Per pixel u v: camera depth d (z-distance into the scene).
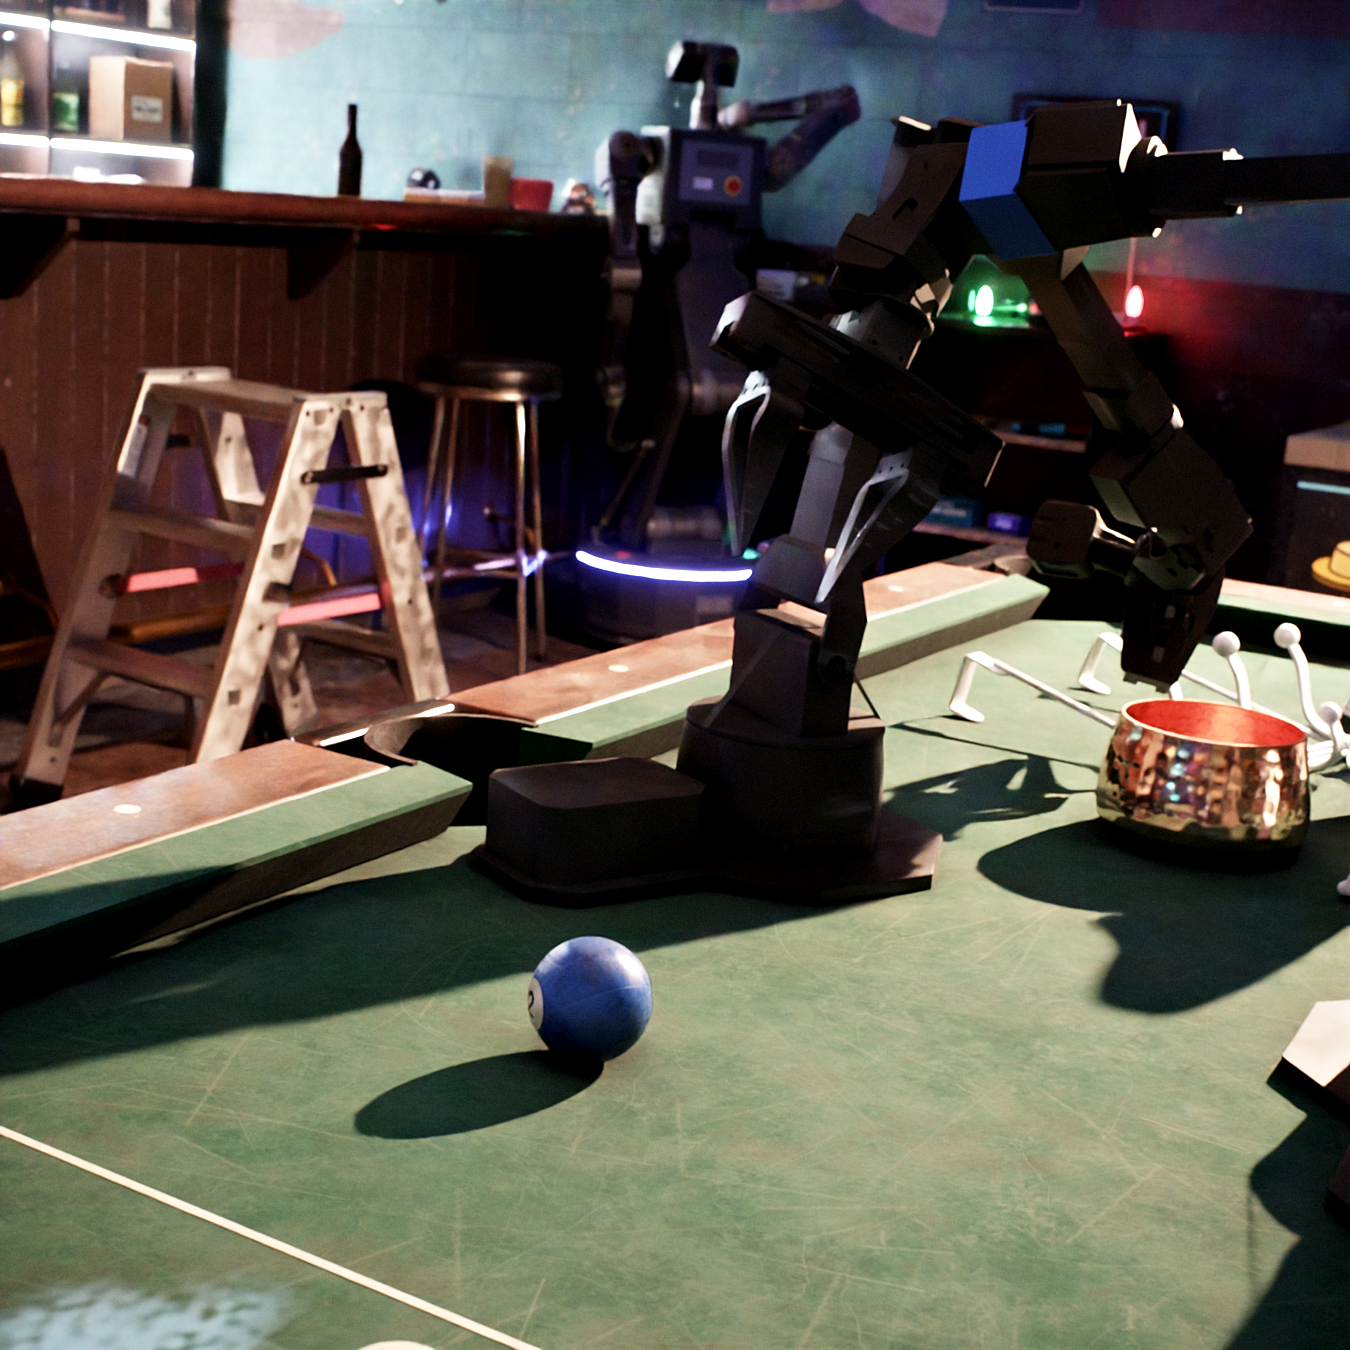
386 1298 0.721
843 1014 1.011
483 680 4.860
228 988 0.981
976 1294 0.757
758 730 1.215
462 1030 0.955
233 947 1.033
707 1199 0.812
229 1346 0.684
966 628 1.887
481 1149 0.838
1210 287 5.515
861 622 1.198
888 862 1.225
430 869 1.174
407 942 1.059
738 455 0.979
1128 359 1.285
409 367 5.209
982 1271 0.774
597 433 6.038
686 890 1.168
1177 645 1.467
